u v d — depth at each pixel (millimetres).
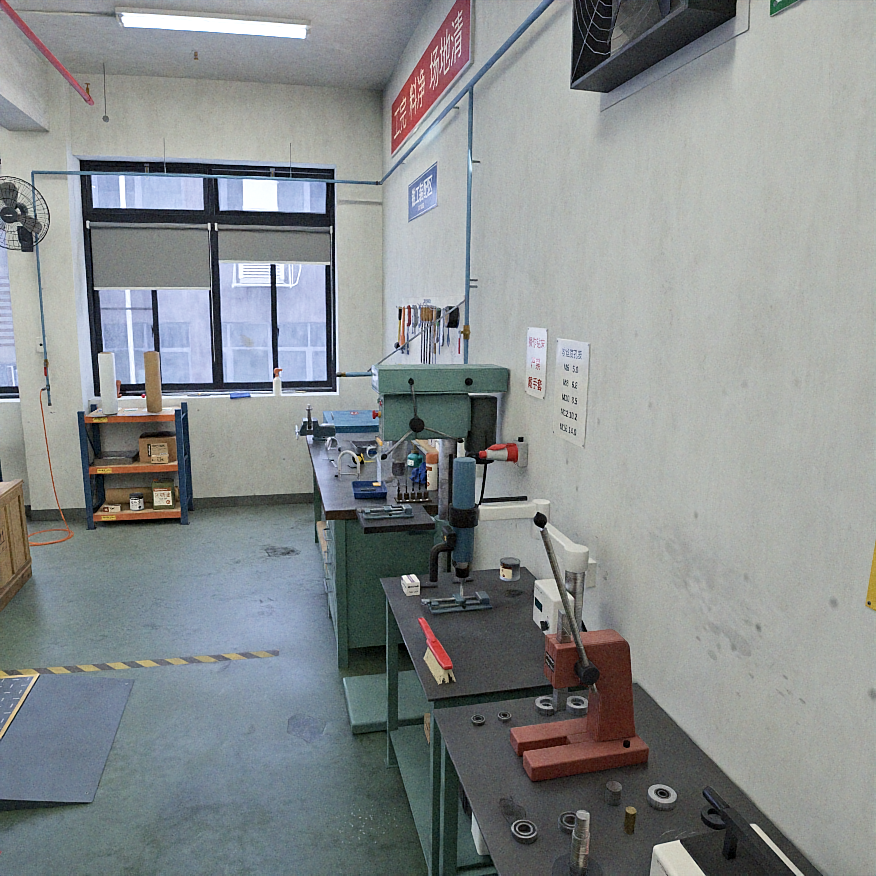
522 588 2533
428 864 2020
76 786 2517
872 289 1100
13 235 5238
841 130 1143
